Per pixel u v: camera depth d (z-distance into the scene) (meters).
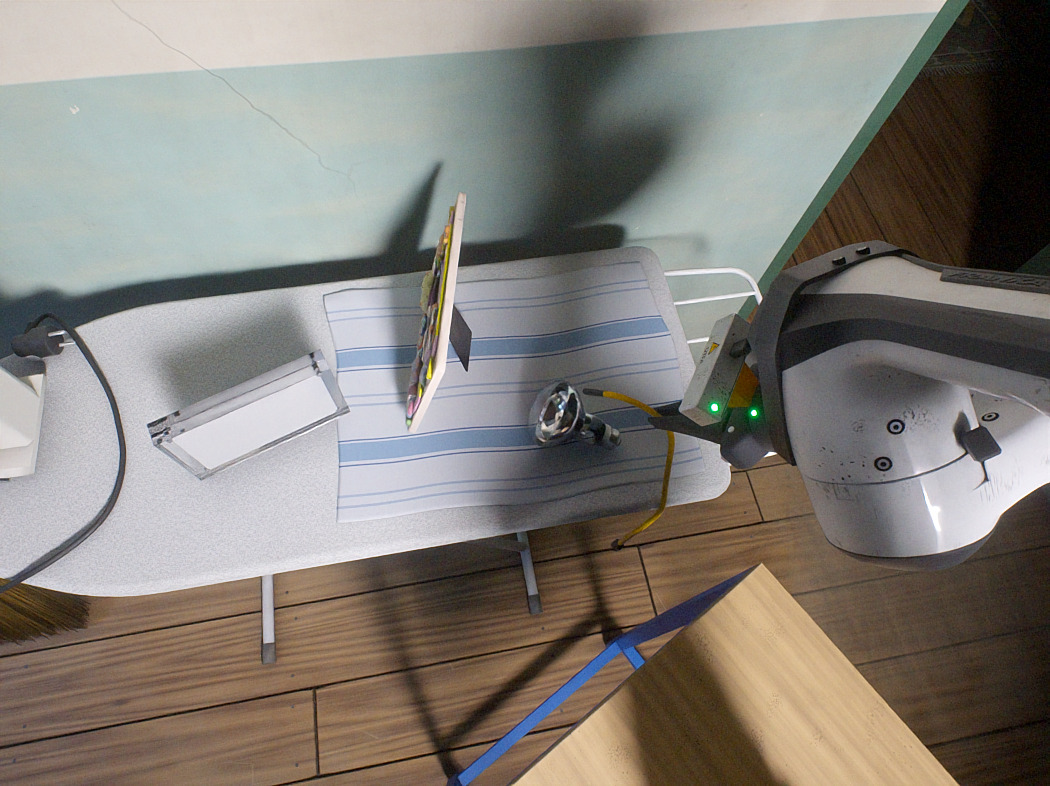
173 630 1.489
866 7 0.743
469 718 1.442
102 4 0.594
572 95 0.778
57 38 0.613
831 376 0.347
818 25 0.753
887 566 0.374
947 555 0.355
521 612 1.543
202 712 1.421
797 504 1.692
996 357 0.258
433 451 0.780
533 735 1.434
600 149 0.866
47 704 1.414
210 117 0.717
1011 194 2.200
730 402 0.546
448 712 1.445
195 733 1.404
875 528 0.363
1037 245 2.111
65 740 1.386
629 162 0.898
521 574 1.581
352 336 0.842
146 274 0.923
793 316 0.354
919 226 2.119
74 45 0.622
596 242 1.048
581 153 0.866
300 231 0.901
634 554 1.616
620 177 0.922
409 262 1.006
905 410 0.341
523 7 0.668
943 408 0.343
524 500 0.759
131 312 0.842
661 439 0.801
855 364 0.334
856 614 1.579
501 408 0.809
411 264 1.011
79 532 0.720
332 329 0.845
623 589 1.578
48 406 0.781
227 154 0.765
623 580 1.587
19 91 0.652
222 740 1.400
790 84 0.825
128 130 0.714
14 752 1.372
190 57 0.653
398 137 0.787
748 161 0.940
